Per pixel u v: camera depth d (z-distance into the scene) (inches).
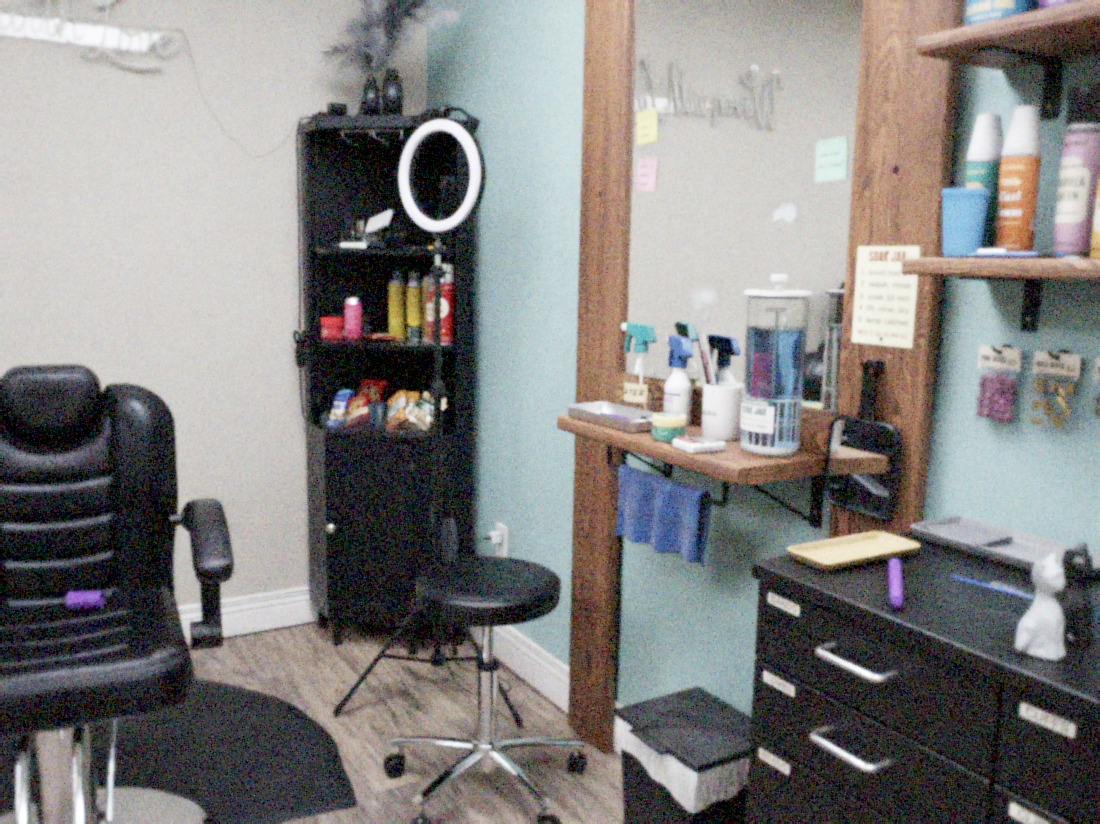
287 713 107.28
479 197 99.97
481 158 99.24
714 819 72.20
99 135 112.90
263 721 105.33
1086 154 51.21
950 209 54.96
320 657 123.30
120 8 112.11
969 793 43.26
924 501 65.08
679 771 71.70
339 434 121.59
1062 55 54.40
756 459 69.11
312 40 123.87
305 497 132.24
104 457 83.92
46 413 80.96
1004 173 54.01
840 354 69.27
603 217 94.14
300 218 126.38
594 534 99.26
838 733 49.90
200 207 119.81
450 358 127.03
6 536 81.07
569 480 106.44
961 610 47.21
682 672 90.86
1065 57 54.90
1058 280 56.76
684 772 71.14
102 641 73.04
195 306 121.20
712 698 80.86
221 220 121.32
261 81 121.38
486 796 92.17
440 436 107.42
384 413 124.54
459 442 122.61
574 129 101.00
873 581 51.31
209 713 106.91
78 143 111.90
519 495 116.79
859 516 68.64
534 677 115.21
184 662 71.38
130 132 114.54
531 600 84.74
